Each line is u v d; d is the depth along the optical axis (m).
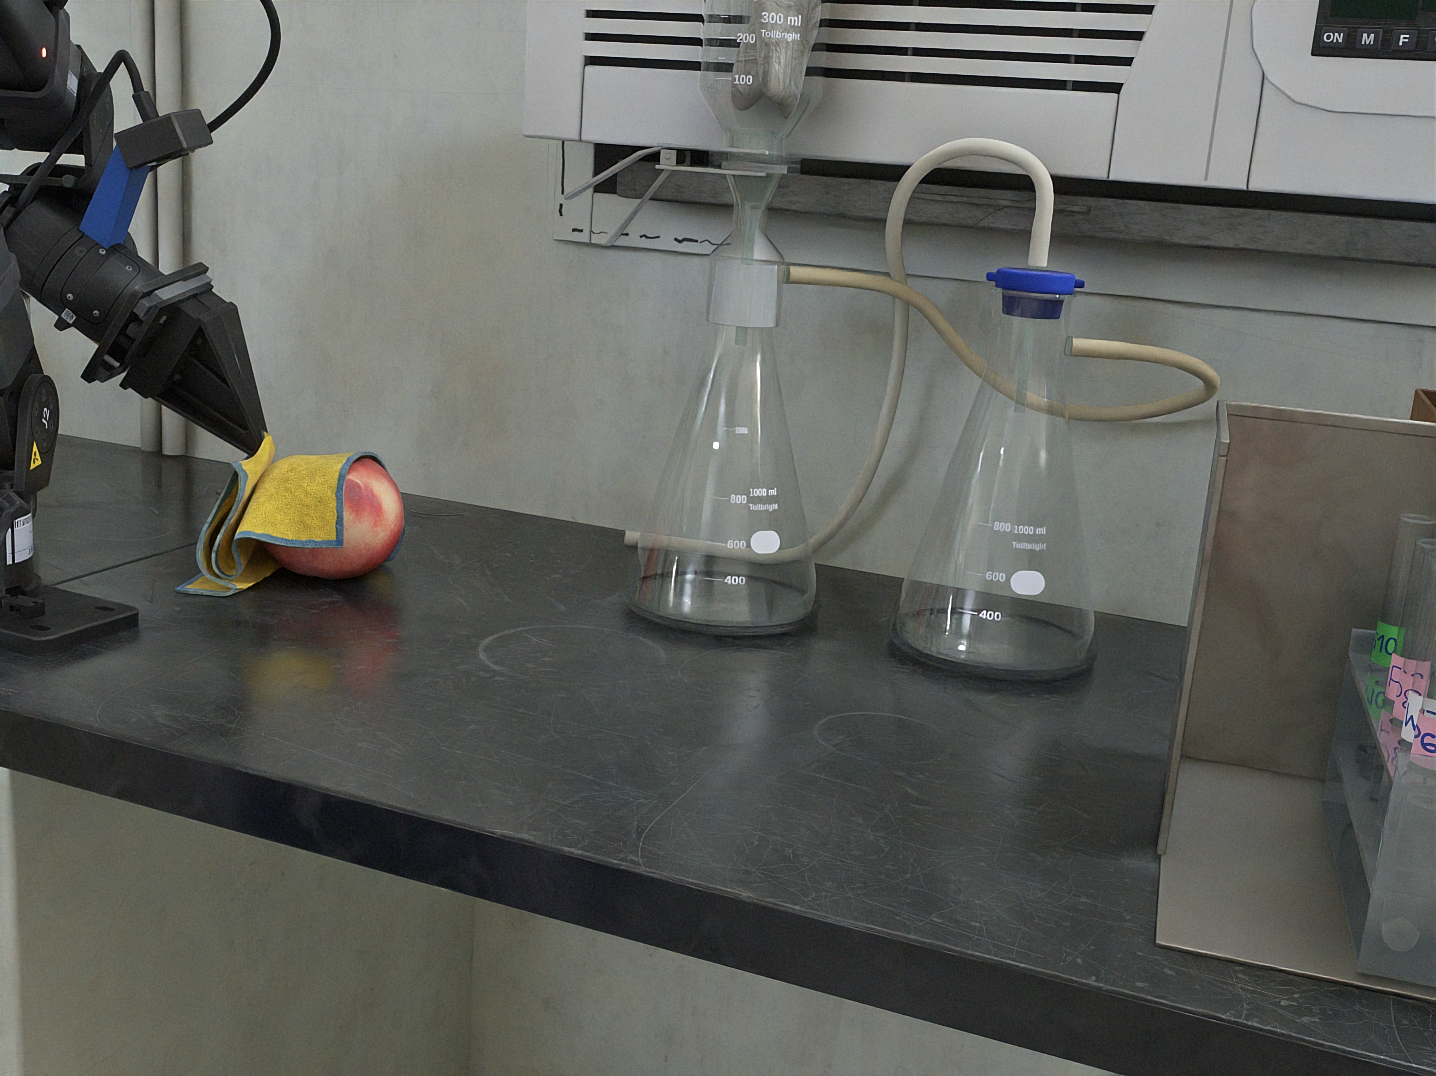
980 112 0.938
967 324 1.088
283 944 1.088
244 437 1.012
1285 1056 0.558
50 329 1.408
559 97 1.042
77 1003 0.901
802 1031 1.253
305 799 0.709
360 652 0.889
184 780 0.735
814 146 0.982
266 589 0.996
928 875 0.661
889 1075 1.230
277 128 1.273
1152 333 1.041
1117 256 1.026
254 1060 1.077
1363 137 0.862
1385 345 0.988
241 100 0.983
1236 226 0.930
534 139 1.187
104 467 1.302
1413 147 0.853
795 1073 1.263
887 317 1.109
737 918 0.634
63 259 0.960
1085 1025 0.585
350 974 1.177
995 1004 0.597
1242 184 0.890
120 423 1.399
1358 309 0.977
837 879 0.651
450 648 0.908
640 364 1.190
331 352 1.296
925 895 0.642
